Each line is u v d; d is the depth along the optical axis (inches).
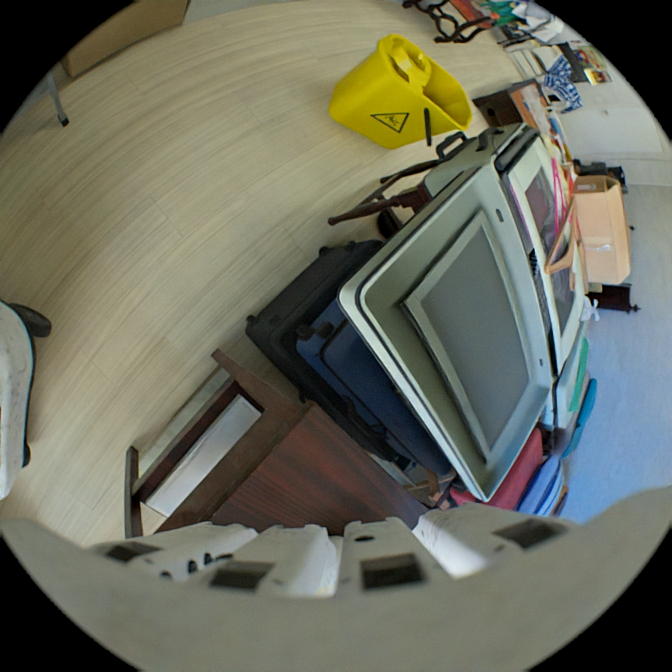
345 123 43.75
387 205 34.60
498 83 77.46
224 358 33.96
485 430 27.52
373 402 26.79
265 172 39.28
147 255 32.52
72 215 25.72
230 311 39.44
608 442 54.23
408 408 27.54
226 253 38.16
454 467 26.89
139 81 25.64
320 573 1.98
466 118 38.80
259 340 36.27
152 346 34.20
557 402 36.09
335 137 44.40
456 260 21.42
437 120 37.09
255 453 18.12
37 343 24.87
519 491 34.74
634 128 76.24
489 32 79.75
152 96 27.68
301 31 36.85
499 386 28.96
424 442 30.05
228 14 28.63
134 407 33.29
